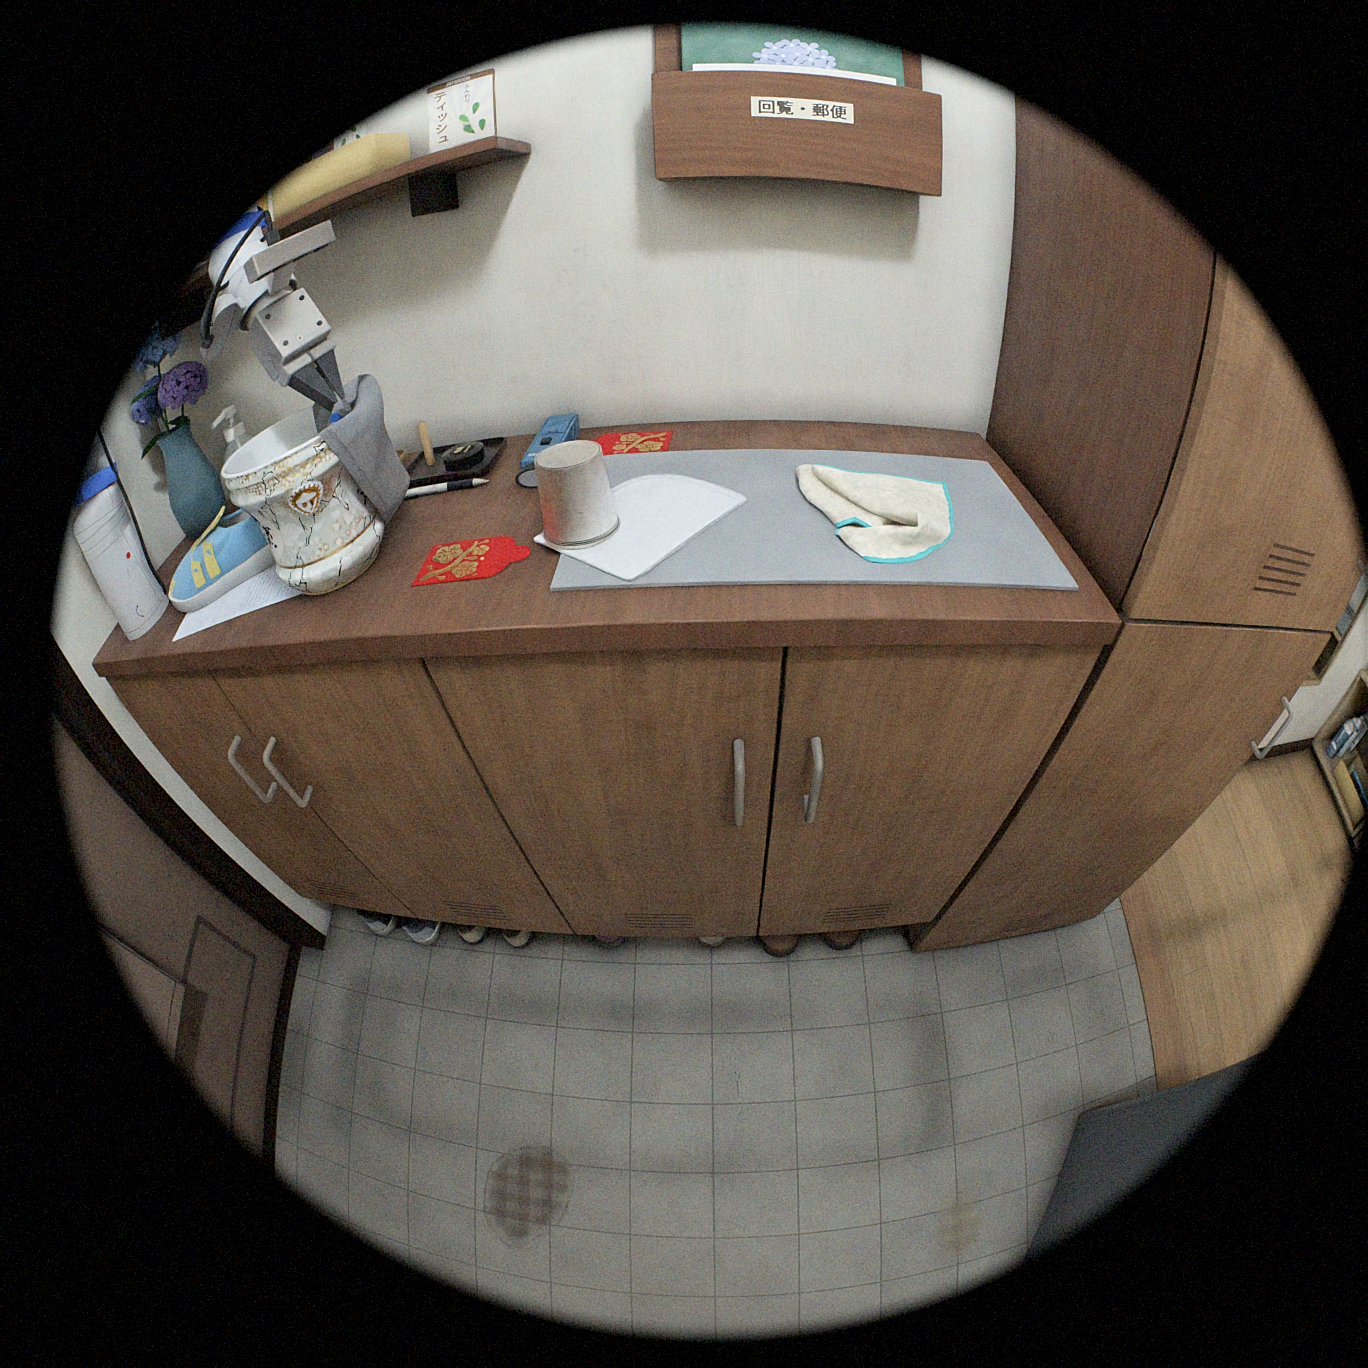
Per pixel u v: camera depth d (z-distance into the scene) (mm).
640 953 1207
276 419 680
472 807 687
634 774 631
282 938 1092
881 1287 619
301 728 582
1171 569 428
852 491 566
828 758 615
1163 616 469
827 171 444
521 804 679
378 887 907
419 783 653
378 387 471
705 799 667
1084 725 588
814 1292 630
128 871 633
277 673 516
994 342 648
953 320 632
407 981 1124
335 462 432
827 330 659
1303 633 475
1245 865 1175
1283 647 494
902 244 561
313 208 365
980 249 550
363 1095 903
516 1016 1092
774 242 572
